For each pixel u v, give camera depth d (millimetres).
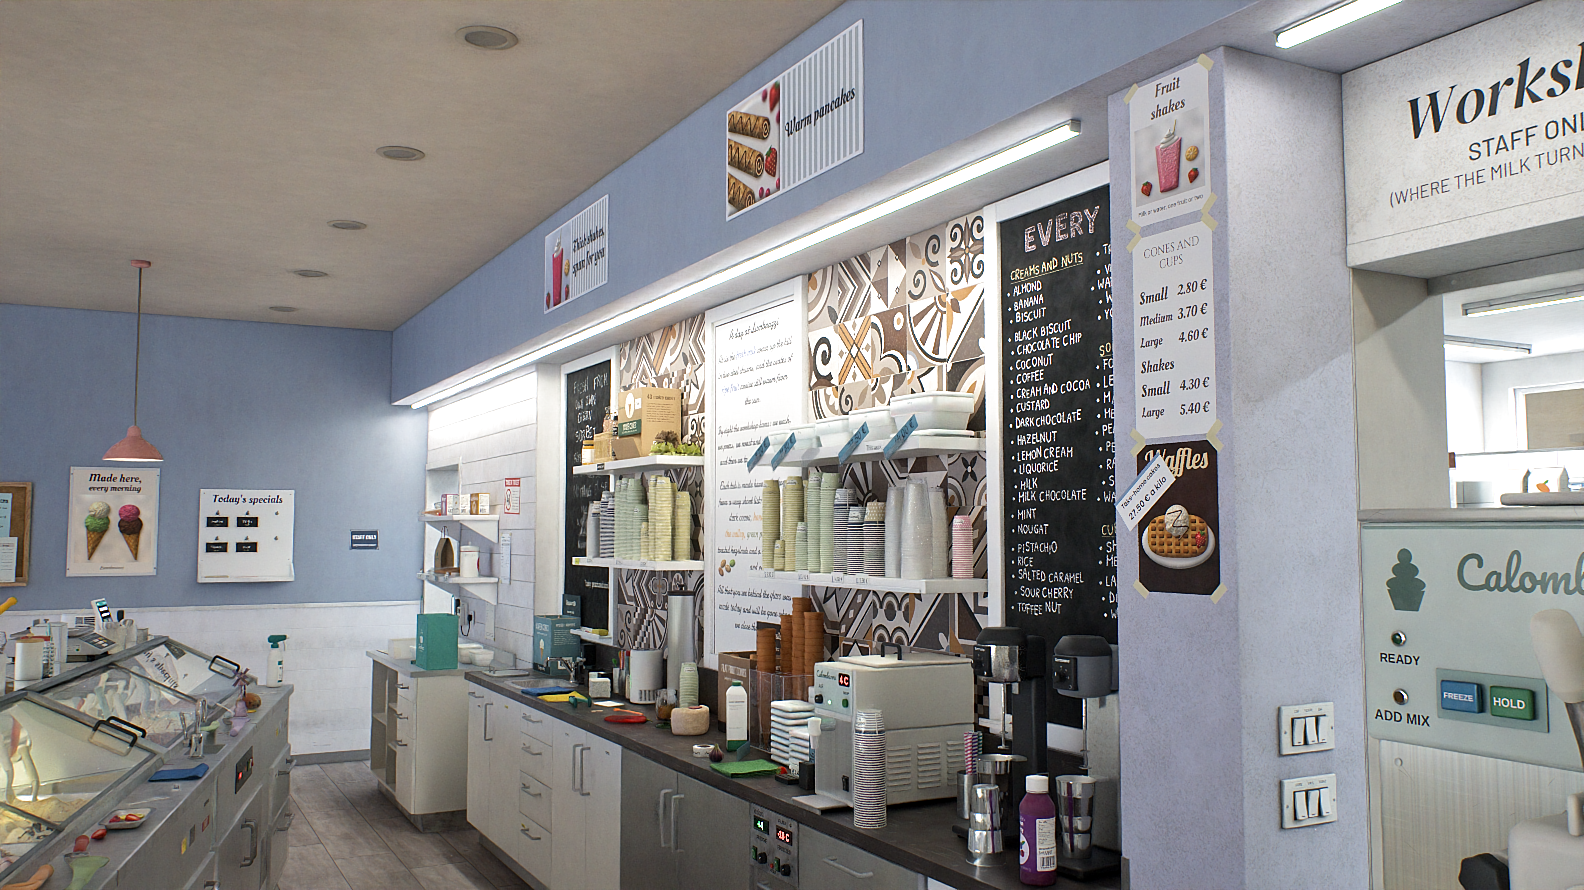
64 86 4288
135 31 3816
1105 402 3225
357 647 9272
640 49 3960
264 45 3927
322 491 9232
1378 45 2478
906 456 3966
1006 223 3614
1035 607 3443
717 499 5297
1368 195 2562
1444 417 2717
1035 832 2711
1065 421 3359
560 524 7117
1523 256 2499
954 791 3548
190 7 3642
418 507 9549
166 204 5838
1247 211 2475
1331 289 2576
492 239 6541
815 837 3397
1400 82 2506
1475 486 5274
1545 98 2247
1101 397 3239
